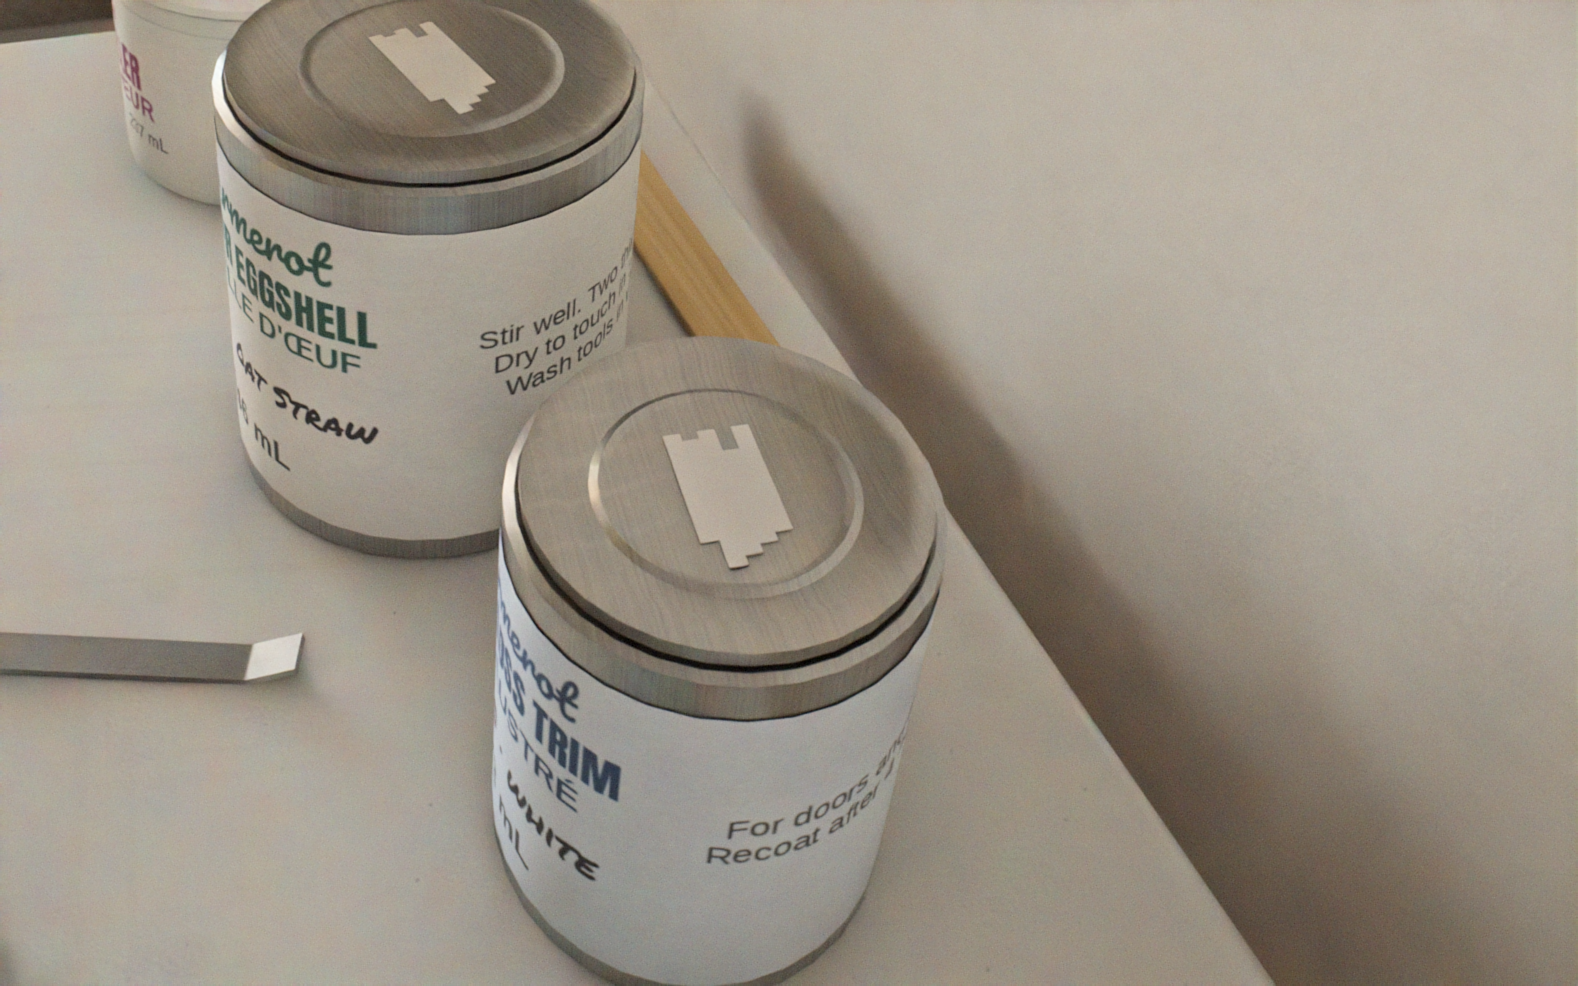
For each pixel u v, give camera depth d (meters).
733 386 0.320
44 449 0.423
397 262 0.350
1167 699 0.412
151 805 0.336
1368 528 0.336
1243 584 0.377
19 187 0.525
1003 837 0.342
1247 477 0.371
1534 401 0.292
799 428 0.310
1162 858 0.340
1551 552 0.293
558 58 0.392
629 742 0.272
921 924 0.324
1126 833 0.345
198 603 0.382
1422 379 0.317
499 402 0.377
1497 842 0.313
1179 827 0.414
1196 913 0.330
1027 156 0.444
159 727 0.352
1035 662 0.383
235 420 0.437
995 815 0.347
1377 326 0.327
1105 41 0.404
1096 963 0.319
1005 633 0.390
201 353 0.460
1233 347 0.371
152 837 0.329
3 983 0.302
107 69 0.594
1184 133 0.378
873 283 0.546
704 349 0.326
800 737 0.269
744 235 0.528
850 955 0.317
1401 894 0.340
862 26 0.531
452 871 0.327
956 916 0.326
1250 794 0.384
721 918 0.292
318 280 0.357
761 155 0.626
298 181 0.346
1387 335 0.325
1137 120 0.395
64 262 0.493
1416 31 0.308
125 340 0.463
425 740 0.354
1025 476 0.466
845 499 0.295
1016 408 0.466
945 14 0.478
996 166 0.461
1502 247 0.295
